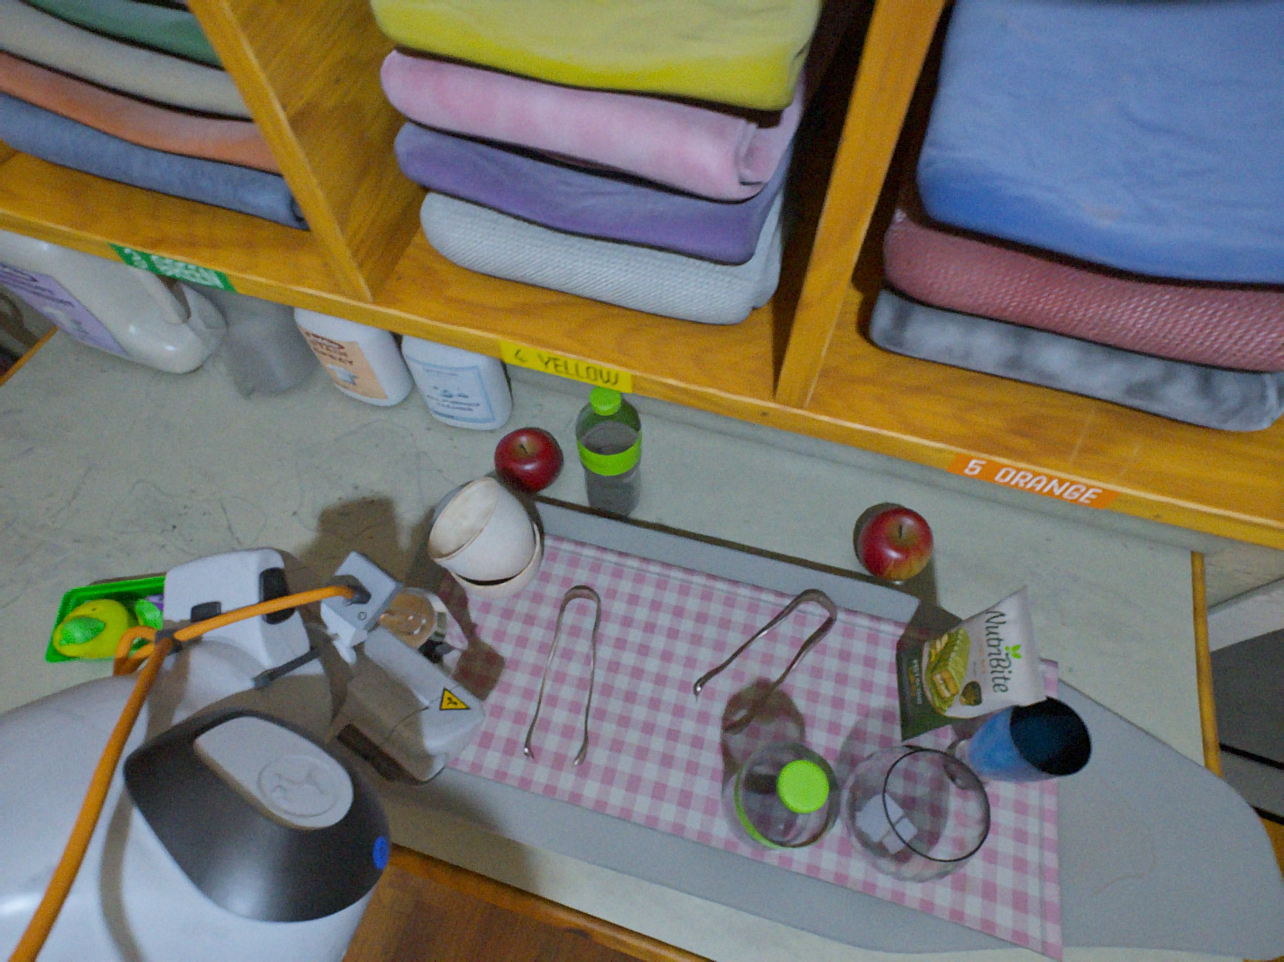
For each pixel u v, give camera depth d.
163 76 0.357
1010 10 0.325
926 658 0.605
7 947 0.275
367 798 0.337
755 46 0.274
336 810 0.321
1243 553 0.822
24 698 0.762
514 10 0.297
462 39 0.289
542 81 0.300
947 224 0.285
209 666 0.380
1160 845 0.607
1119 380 0.323
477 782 0.635
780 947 0.648
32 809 0.287
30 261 0.800
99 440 0.902
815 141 0.444
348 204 0.350
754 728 0.649
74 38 0.364
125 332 0.893
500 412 0.875
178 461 0.886
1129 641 0.767
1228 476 0.335
